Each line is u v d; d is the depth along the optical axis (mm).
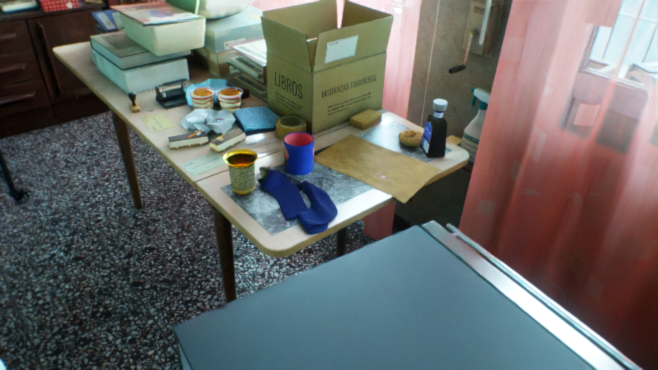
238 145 1640
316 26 1852
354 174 1515
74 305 2032
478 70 1834
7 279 2139
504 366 826
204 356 824
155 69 1958
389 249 1057
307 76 1615
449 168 1572
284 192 1423
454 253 1059
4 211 2523
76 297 2067
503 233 1773
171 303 2056
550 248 1658
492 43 1748
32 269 2193
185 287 2132
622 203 1366
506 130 1657
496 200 1794
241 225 1303
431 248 1064
